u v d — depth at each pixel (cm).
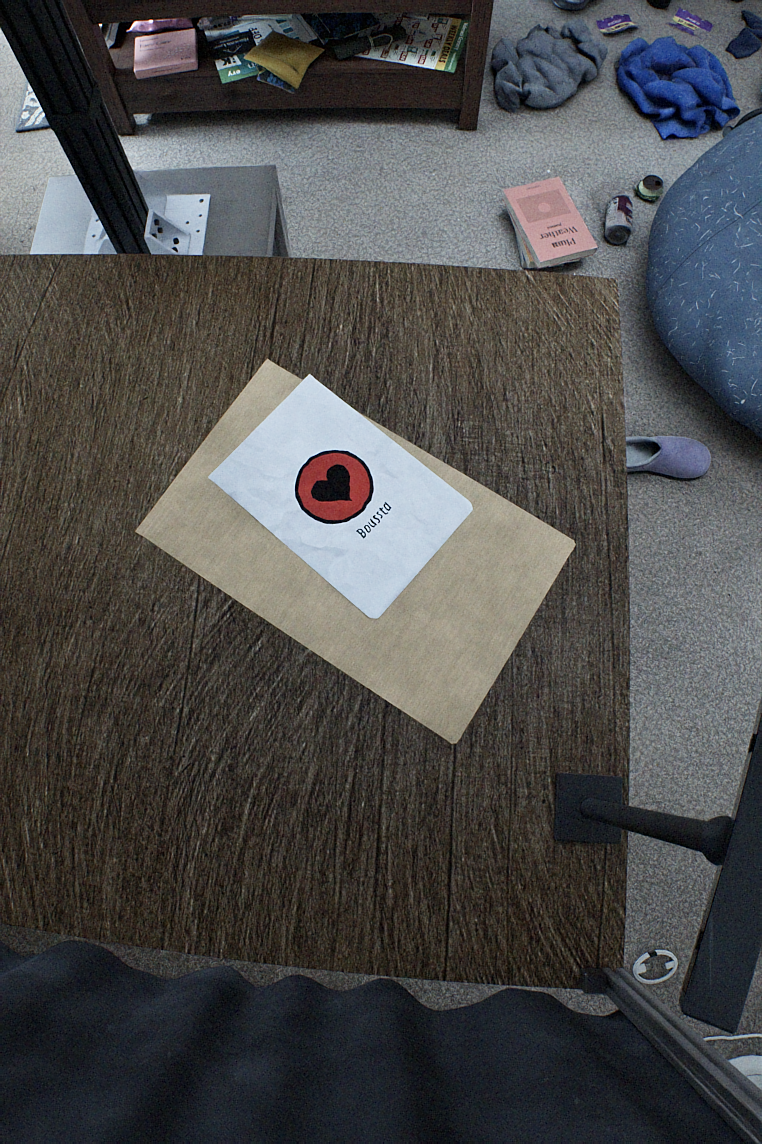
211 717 66.2
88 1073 39.9
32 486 73.2
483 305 77.5
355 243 175.5
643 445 156.6
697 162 147.3
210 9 152.9
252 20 174.5
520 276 78.4
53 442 74.5
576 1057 44.6
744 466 156.3
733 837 32.4
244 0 150.7
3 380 76.9
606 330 76.2
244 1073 40.8
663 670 144.5
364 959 60.0
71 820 63.9
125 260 80.8
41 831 63.7
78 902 61.9
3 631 69.0
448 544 70.0
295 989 55.8
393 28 168.3
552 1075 41.9
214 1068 42.7
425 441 73.2
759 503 153.8
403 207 178.3
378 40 168.1
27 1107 34.9
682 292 143.0
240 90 175.5
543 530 70.0
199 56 171.7
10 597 70.0
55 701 67.0
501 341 76.1
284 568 69.8
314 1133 35.2
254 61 166.0
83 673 67.7
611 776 62.6
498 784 63.8
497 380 74.9
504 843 62.4
